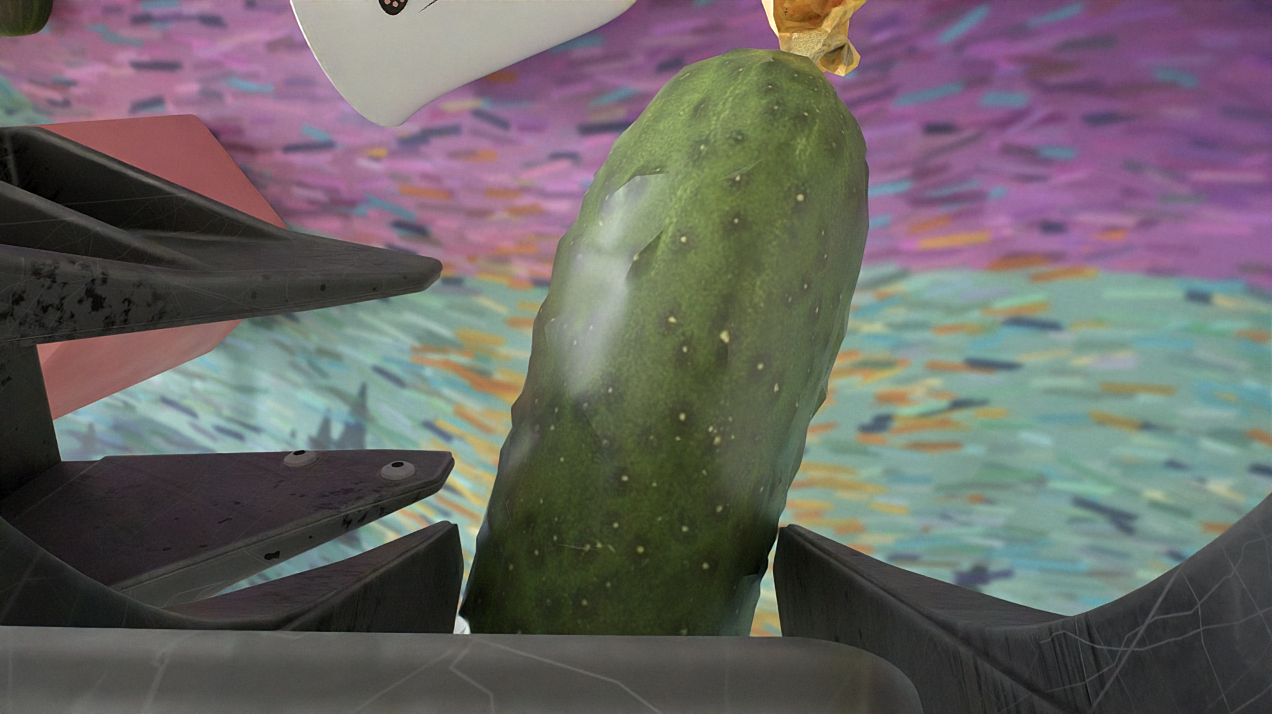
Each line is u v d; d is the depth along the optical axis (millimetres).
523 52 290
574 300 135
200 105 371
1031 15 288
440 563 129
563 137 337
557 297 140
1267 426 306
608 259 132
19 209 132
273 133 367
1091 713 56
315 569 100
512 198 349
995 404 327
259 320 395
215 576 136
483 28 275
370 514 150
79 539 141
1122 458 321
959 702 73
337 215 370
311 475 159
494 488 144
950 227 313
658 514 125
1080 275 307
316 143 363
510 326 366
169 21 363
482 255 360
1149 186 294
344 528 147
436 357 378
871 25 300
